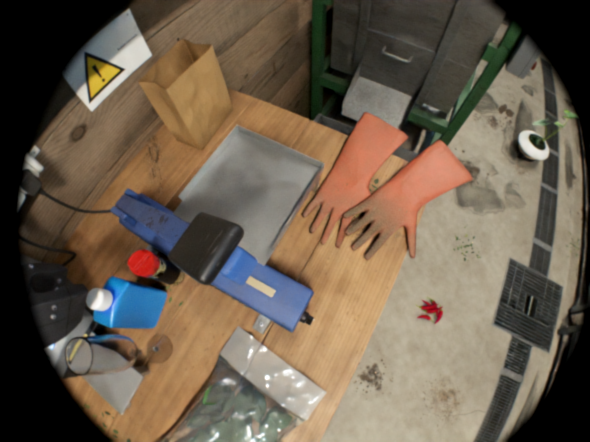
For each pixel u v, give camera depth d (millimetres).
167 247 489
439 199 1586
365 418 1155
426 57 947
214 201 528
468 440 1094
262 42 899
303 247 558
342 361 476
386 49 1004
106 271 536
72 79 408
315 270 540
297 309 443
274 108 705
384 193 584
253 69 936
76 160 507
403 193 582
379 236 554
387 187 590
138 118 609
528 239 1487
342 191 592
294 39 1075
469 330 1300
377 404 1178
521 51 671
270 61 1005
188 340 488
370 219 561
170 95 483
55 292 258
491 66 811
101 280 529
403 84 1114
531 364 1217
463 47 847
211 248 212
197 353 479
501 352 1251
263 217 515
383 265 544
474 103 968
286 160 565
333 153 649
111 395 408
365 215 564
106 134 549
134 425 423
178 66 567
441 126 1151
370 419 1153
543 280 1402
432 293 1375
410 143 1745
